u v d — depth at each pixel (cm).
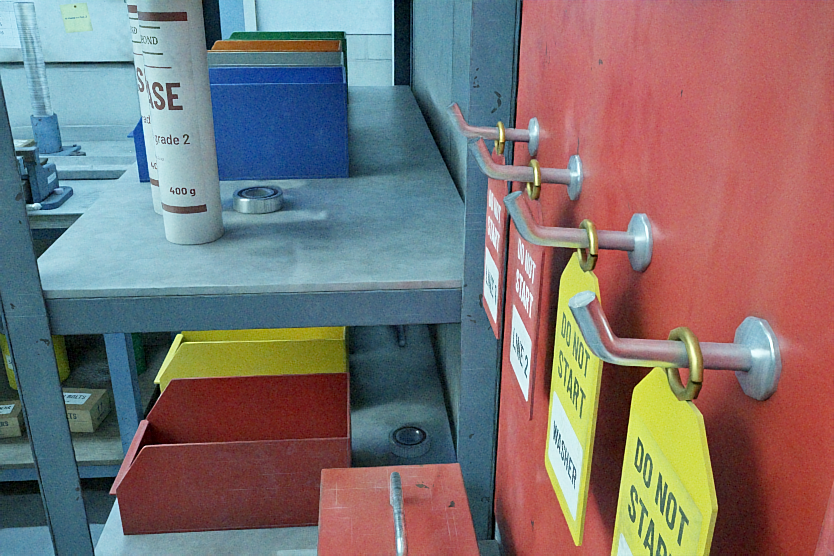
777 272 20.8
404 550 49.8
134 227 74.4
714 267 24.5
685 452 21.6
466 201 60.0
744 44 22.3
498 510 64.2
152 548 79.4
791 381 20.3
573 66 39.4
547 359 46.3
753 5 21.7
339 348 99.0
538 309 38.8
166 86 64.5
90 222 75.7
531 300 40.0
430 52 120.4
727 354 21.5
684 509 21.7
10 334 61.4
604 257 35.3
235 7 219.6
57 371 63.0
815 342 19.2
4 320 60.9
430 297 63.3
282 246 69.8
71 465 66.5
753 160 21.9
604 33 34.5
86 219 76.6
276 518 81.7
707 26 24.6
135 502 79.6
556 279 43.8
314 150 89.2
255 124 87.4
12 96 226.2
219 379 89.7
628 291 32.3
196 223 69.4
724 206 23.7
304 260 66.7
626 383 32.8
